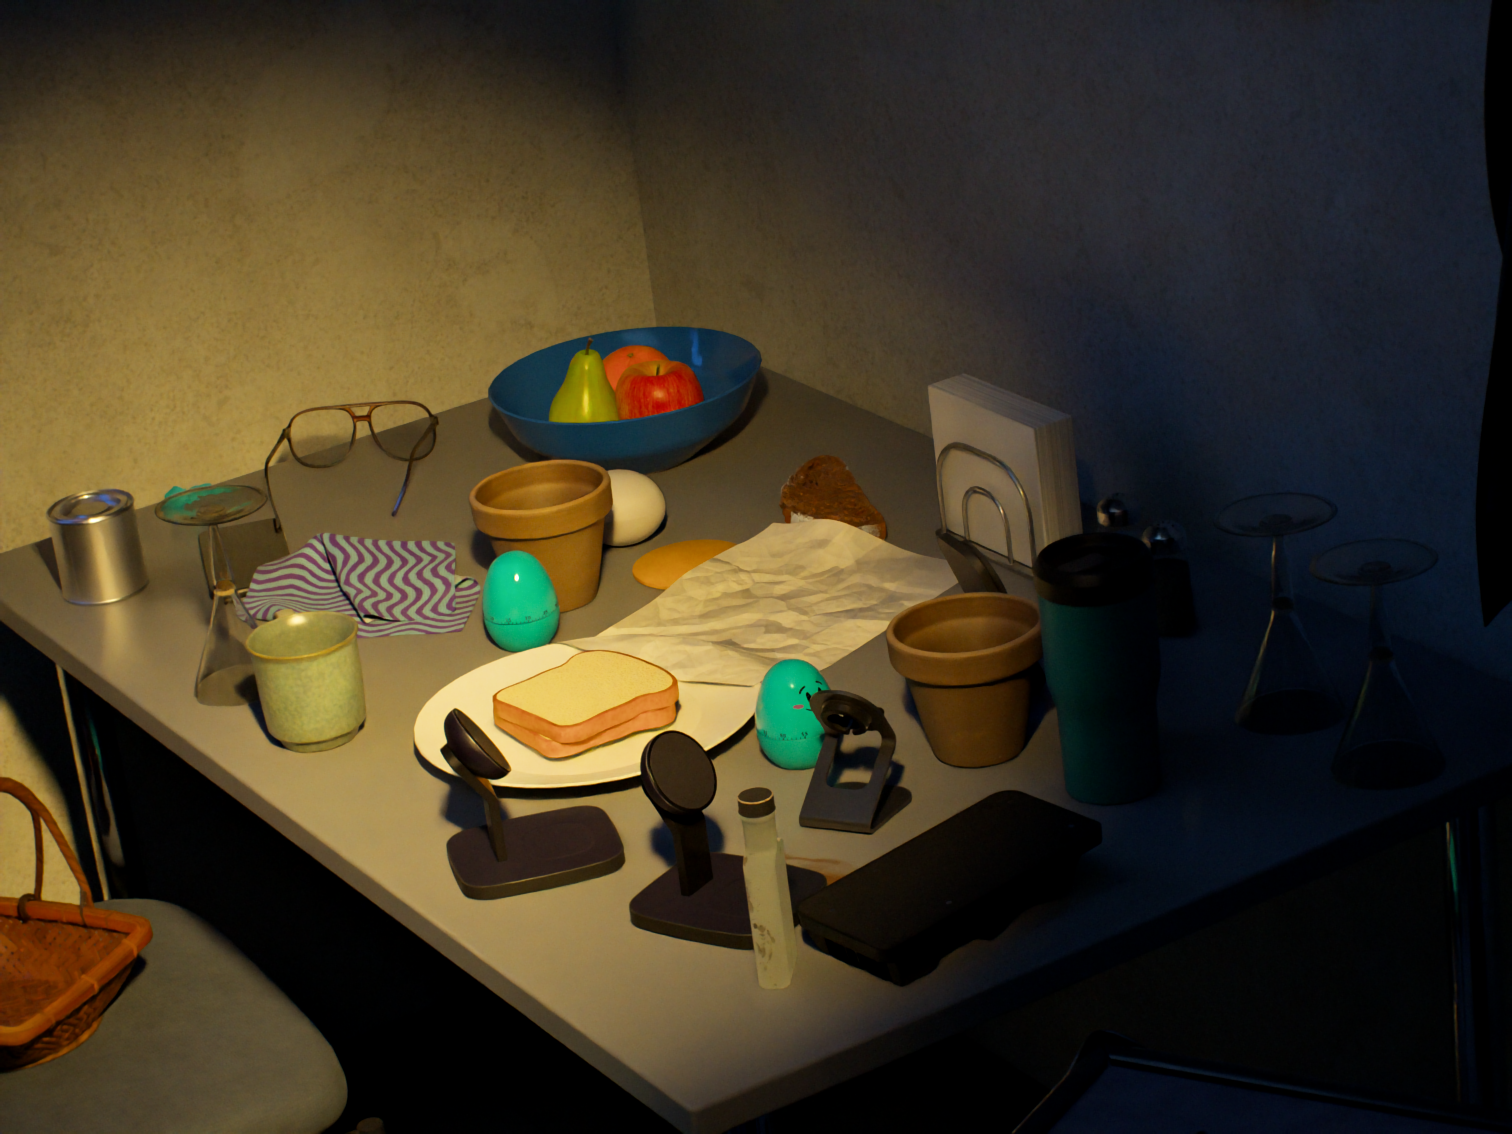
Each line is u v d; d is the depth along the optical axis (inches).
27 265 135.28
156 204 137.29
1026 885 99.60
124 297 137.61
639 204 147.93
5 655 138.87
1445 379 109.20
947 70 126.60
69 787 141.67
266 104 138.52
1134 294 121.31
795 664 109.22
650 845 106.60
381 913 150.34
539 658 117.61
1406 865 117.93
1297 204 112.66
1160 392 121.72
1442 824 108.33
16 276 135.17
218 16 136.59
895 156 131.01
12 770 140.24
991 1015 97.28
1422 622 113.57
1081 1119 66.86
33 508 137.92
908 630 109.52
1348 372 113.02
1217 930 128.32
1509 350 95.30
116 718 141.95
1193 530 122.47
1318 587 117.57
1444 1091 119.73
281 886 147.62
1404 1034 120.71
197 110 137.15
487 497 123.18
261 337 140.95
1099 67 119.15
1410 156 107.49
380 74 140.62
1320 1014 124.49
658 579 123.60
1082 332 124.49
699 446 132.11
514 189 144.87
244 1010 125.02
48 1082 121.42
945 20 125.78
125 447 139.22
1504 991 115.47
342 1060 151.00
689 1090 93.99
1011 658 106.56
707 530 127.49
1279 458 117.30
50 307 136.18
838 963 99.06
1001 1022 142.98
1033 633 107.03
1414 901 118.13
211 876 145.86
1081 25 119.28
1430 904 117.45
